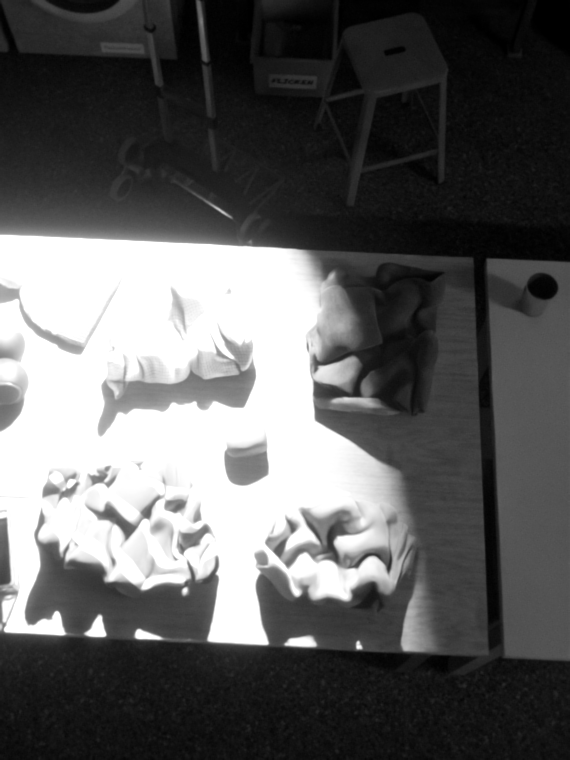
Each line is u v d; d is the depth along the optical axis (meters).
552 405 2.006
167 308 1.968
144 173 3.202
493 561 2.302
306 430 1.974
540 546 1.882
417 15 2.916
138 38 3.385
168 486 1.852
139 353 1.940
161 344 1.946
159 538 1.815
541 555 1.875
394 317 1.992
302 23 3.500
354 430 1.976
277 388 2.012
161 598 1.829
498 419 1.991
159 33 3.350
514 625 1.819
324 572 1.807
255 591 1.838
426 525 1.896
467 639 1.807
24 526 1.883
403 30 2.890
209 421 1.979
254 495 1.916
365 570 1.768
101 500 1.852
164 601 1.827
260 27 3.501
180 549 1.846
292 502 1.857
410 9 3.514
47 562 1.854
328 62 3.244
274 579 1.789
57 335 2.037
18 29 3.363
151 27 2.505
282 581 1.780
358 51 2.854
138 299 1.997
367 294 2.016
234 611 1.822
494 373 2.034
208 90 2.565
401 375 1.952
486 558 2.424
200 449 1.954
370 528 1.832
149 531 1.829
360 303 2.009
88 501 1.851
